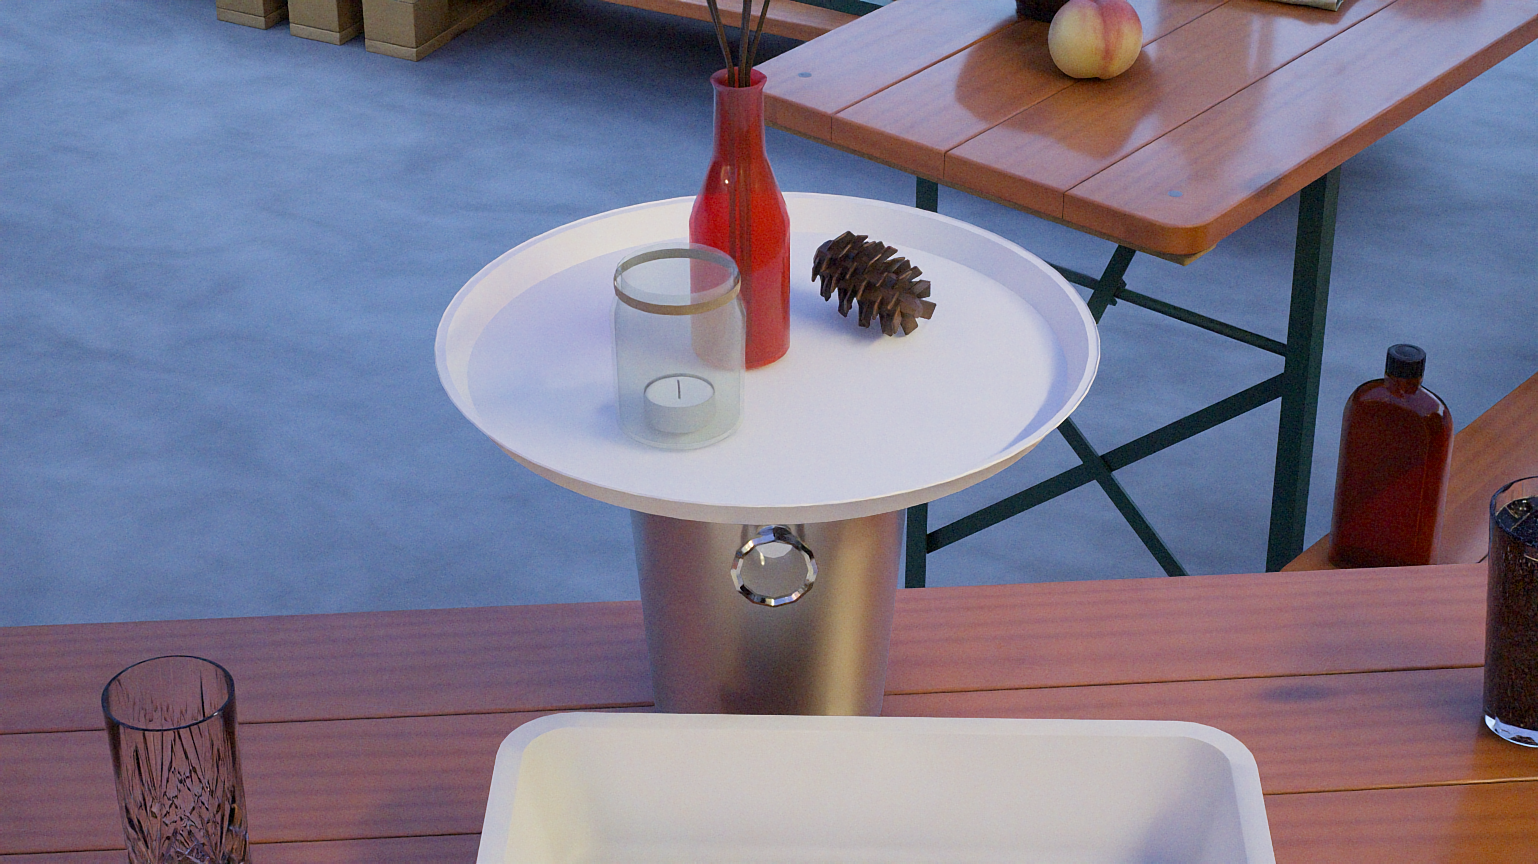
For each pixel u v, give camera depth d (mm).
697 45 4727
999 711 1788
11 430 3640
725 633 1679
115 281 3997
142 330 3872
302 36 4758
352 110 4503
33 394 3720
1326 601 1894
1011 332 1705
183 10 4869
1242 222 2437
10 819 1694
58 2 4905
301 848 1671
